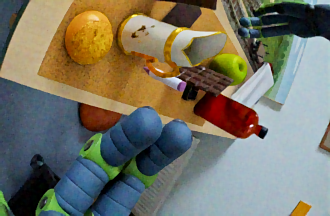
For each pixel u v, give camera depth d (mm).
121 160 70
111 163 70
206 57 275
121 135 68
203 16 444
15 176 909
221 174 1188
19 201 790
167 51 250
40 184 922
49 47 215
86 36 222
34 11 174
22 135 912
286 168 1012
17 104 833
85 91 294
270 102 1146
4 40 637
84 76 281
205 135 1296
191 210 1215
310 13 223
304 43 1073
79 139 1315
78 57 234
